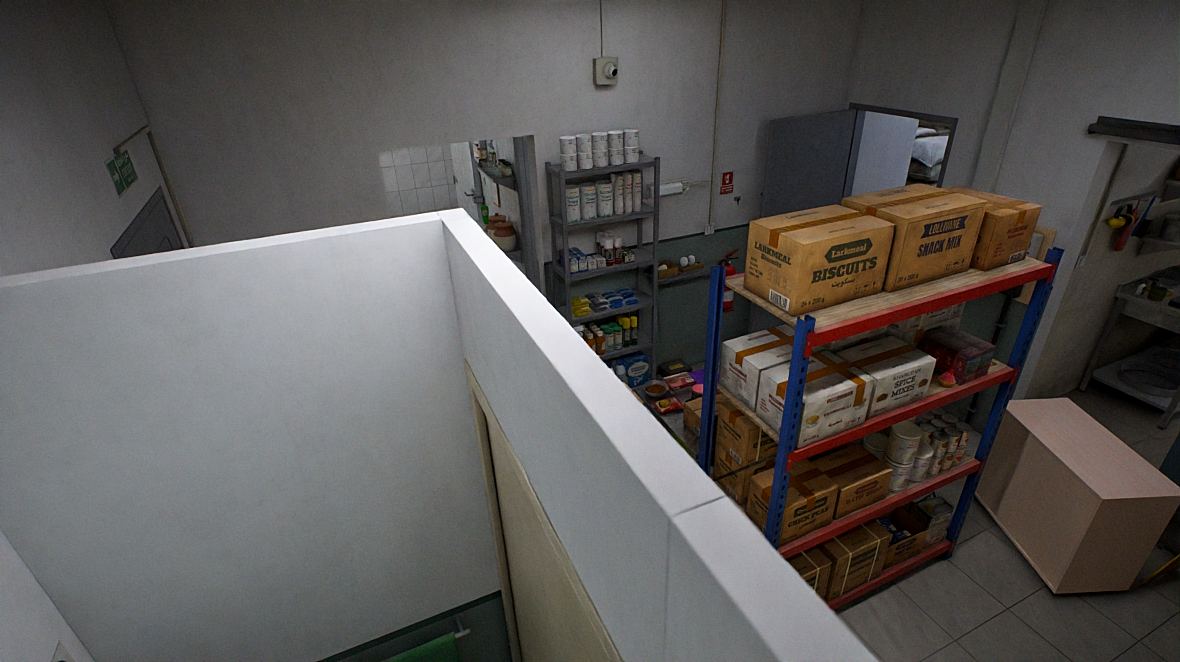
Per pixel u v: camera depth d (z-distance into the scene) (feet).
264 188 10.716
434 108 11.365
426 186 24.226
